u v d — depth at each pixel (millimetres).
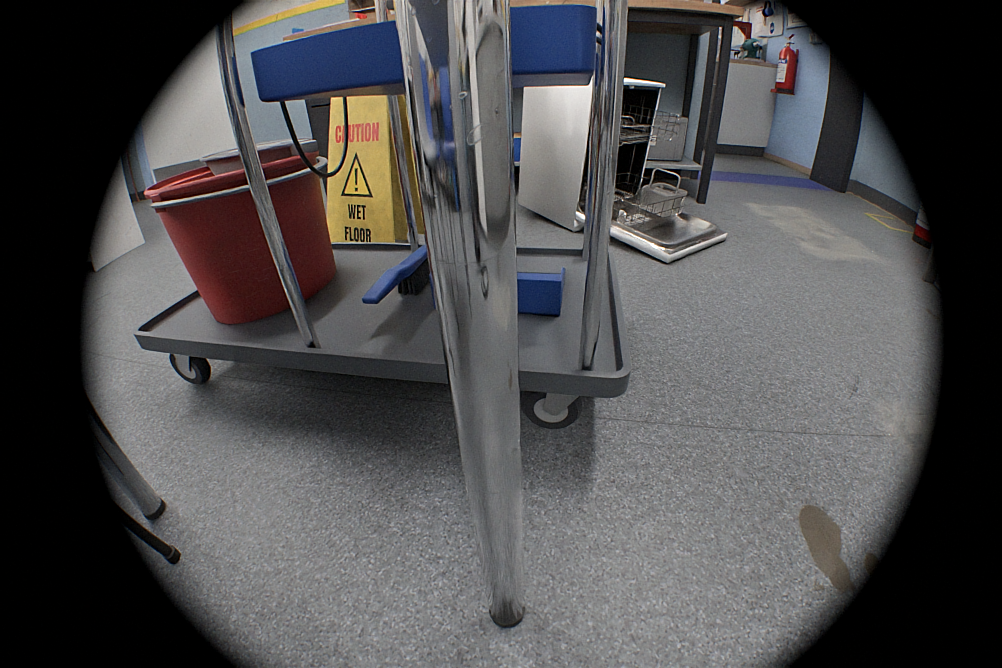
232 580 413
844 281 1076
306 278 726
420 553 455
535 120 1421
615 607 394
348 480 548
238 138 395
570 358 548
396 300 722
